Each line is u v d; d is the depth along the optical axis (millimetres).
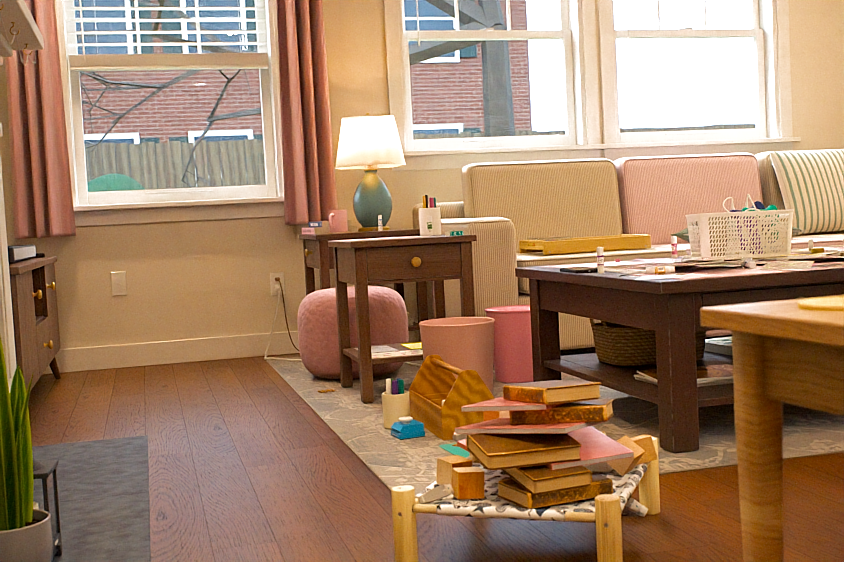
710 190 5226
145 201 5072
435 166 5330
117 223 4948
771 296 2708
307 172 5114
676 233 5003
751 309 1135
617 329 3268
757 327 1086
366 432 3123
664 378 2669
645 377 2958
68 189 4833
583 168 5070
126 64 4954
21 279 3429
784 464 2523
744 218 3327
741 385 1162
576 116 5603
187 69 5065
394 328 4139
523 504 1846
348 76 5210
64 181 4832
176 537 2183
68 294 4919
